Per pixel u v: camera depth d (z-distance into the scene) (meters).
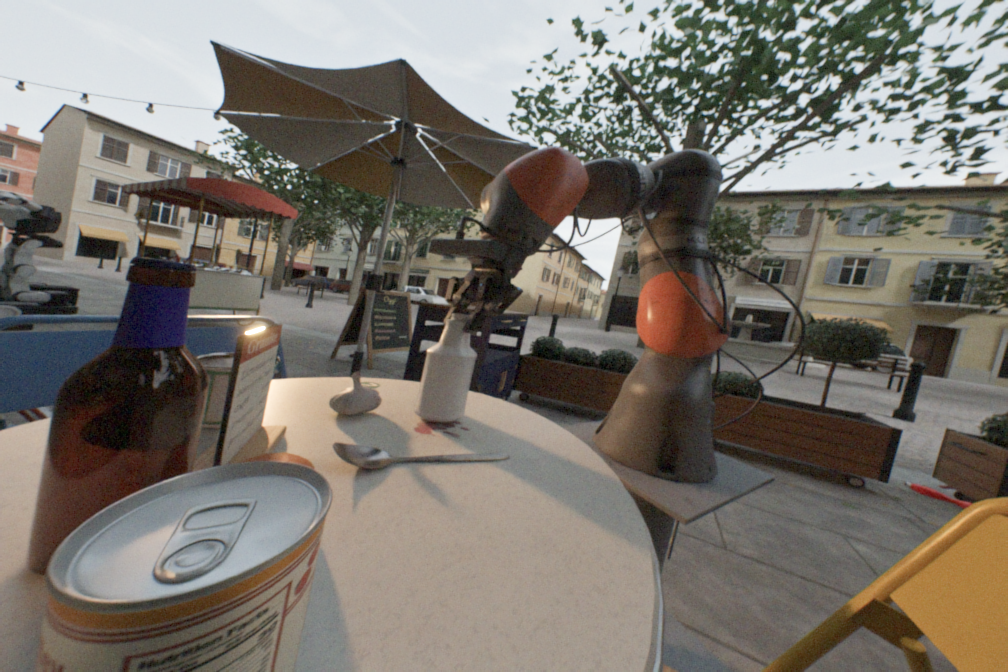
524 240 0.441
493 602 0.184
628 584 0.208
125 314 0.176
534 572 0.208
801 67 7.183
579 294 47.317
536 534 0.244
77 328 2.981
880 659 0.766
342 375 2.559
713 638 0.766
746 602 0.880
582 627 0.176
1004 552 0.269
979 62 5.169
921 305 13.606
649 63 8.964
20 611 0.149
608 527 0.263
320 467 0.295
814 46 5.348
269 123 2.073
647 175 0.557
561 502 0.289
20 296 3.045
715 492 0.537
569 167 0.440
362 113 2.038
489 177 2.583
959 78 5.290
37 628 0.143
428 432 0.399
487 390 1.805
